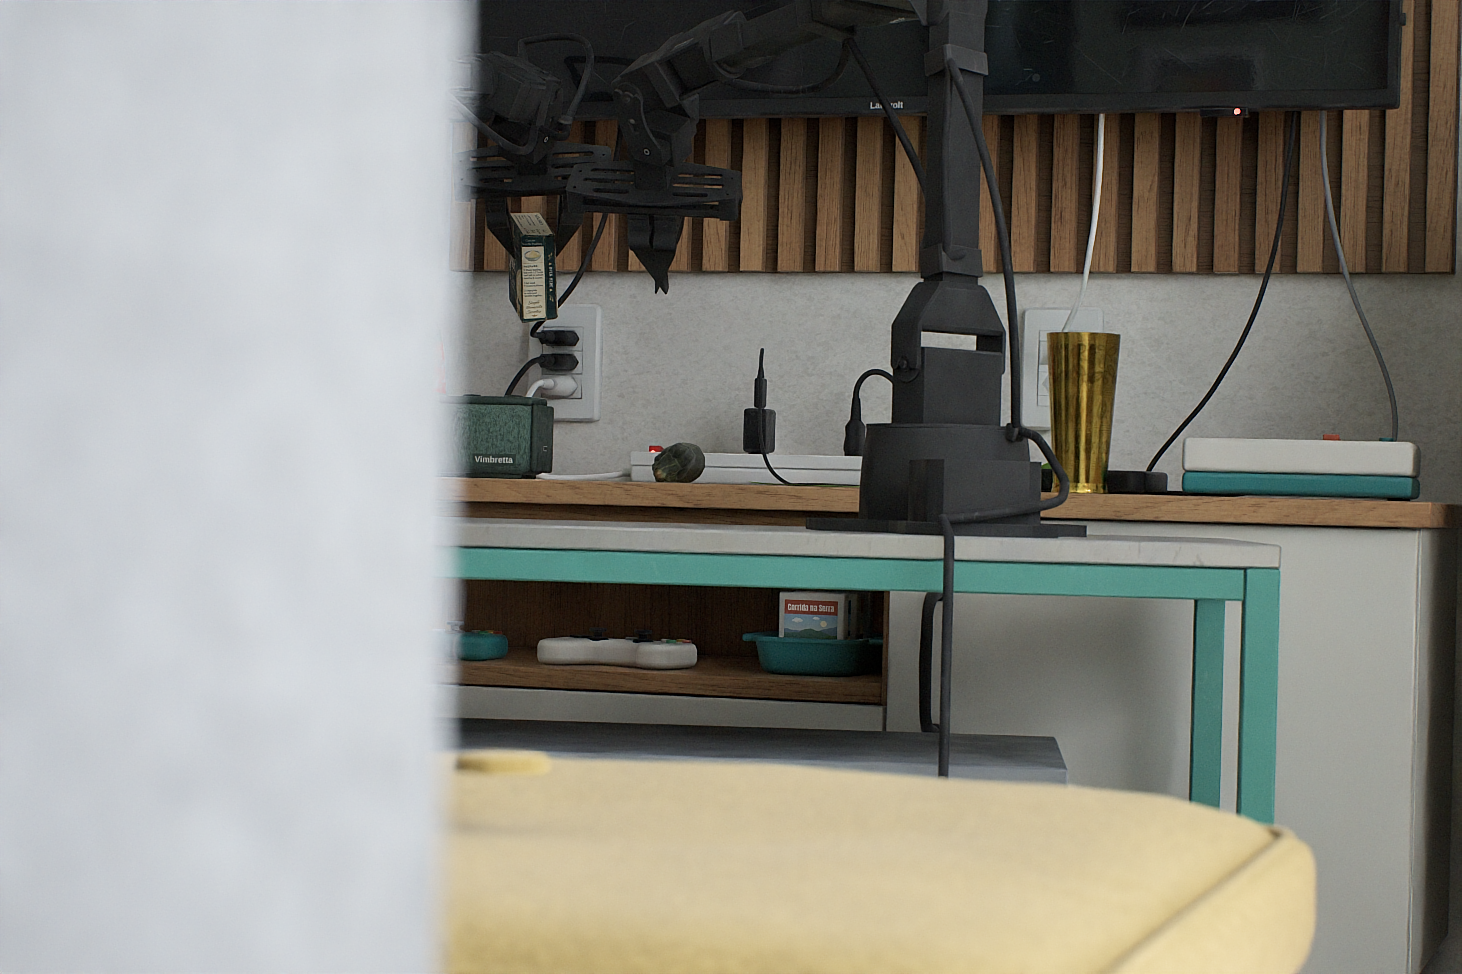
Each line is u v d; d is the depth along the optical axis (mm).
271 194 181
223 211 175
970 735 2492
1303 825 2611
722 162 3158
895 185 3101
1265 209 2985
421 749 204
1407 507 2575
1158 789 2650
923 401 2318
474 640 2936
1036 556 2123
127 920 165
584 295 3232
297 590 185
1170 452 3037
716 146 3160
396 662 200
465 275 3274
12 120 152
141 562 166
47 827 157
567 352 3223
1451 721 2915
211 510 174
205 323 173
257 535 180
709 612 3160
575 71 3046
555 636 3212
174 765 170
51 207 156
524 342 3252
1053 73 2896
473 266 3256
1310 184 2971
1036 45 2901
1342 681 2602
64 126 157
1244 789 2112
